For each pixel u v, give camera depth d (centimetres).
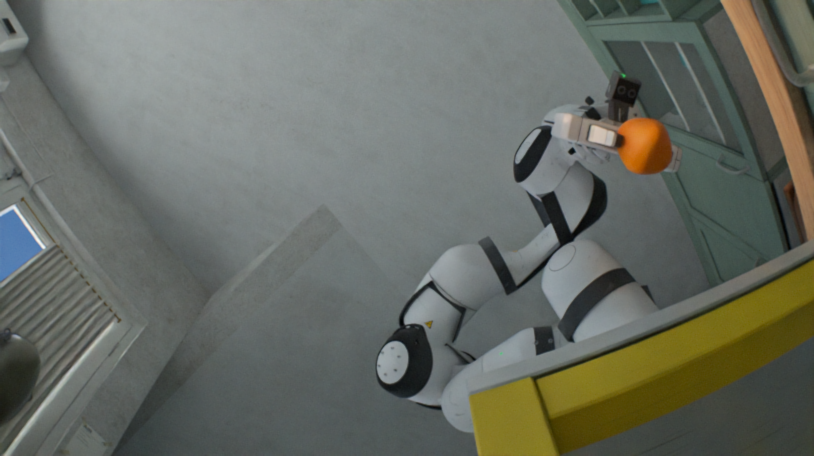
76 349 151.3
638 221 233.2
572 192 78.3
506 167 224.2
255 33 202.2
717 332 22.2
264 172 224.8
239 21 199.9
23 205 162.9
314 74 209.3
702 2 91.1
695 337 22.7
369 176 225.7
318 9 199.1
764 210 105.8
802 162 37.8
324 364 230.2
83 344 155.0
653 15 102.1
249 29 201.4
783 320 20.7
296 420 224.1
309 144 220.4
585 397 22.4
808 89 32.9
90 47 200.2
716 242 161.8
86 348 157.0
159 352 187.7
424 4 198.6
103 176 217.9
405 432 247.6
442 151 221.7
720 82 92.0
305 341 226.5
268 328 219.4
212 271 242.5
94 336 163.9
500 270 81.4
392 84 211.2
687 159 144.8
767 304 21.9
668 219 232.8
